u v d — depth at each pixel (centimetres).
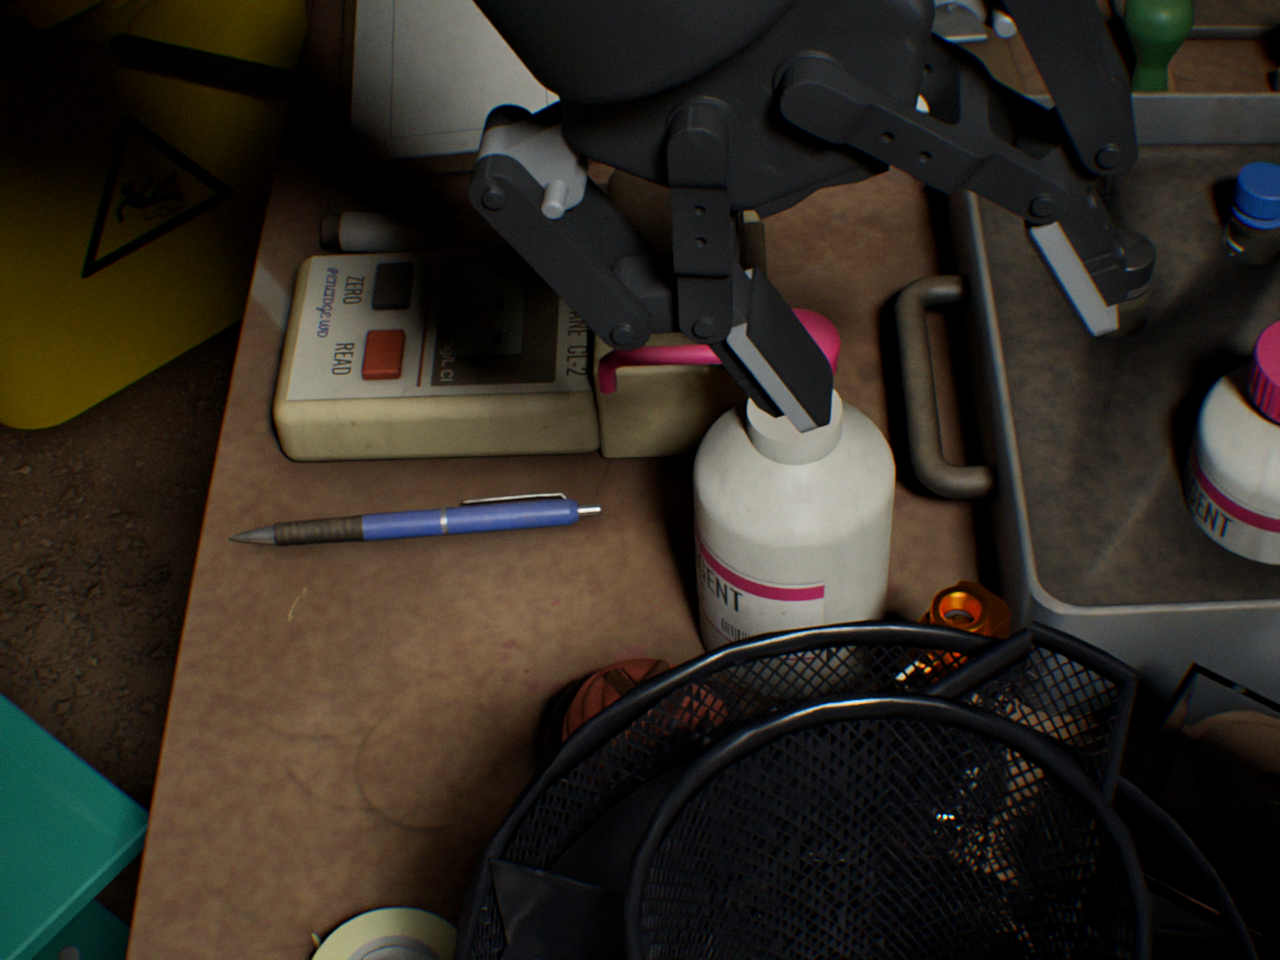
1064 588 66.3
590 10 35.4
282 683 70.3
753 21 35.7
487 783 67.1
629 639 70.8
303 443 75.6
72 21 157.2
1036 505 68.8
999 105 41.4
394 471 76.8
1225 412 65.7
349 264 79.5
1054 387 72.5
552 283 44.3
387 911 61.8
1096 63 37.9
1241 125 80.8
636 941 39.6
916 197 85.6
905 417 77.1
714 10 35.4
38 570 174.1
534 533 74.3
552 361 75.1
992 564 72.0
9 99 158.3
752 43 38.7
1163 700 66.2
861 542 63.0
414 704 69.4
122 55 159.2
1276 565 66.3
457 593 72.6
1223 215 78.3
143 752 160.5
